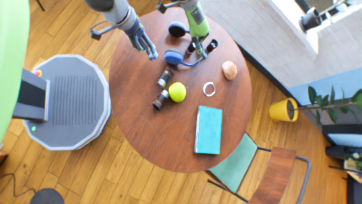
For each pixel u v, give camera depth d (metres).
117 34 1.290
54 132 0.809
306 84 1.537
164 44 0.615
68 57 0.898
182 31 0.589
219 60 0.694
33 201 0.872
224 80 0.685
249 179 1.509
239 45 1.616
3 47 0.261
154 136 0.545
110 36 1.267
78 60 0.918
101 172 1.085
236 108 0.684
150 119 0.550
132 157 1.179
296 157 0.754
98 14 1.258
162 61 0.600
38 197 0.887
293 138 1.850
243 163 0.968
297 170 1.801
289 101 1.590
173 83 0.601
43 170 0.943
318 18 0.874
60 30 1.127
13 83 0.290
